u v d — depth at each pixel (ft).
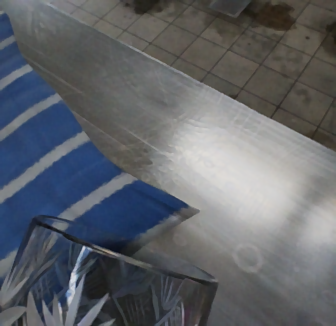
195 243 0.463
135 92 0.617
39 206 0.505
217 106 0.586
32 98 0.616
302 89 3.855
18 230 0.488
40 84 0.634
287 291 0.424
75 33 0.717
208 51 4.289
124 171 0.524
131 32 4.590
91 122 0.587
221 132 0.557
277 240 0.458
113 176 0.520
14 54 0.686
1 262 0.464
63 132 0.572
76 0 5.069
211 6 4.766
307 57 4.112
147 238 0.465
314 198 0.486
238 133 0.554
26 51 0.698
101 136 0.570
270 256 0.448
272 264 0.442
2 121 0.597
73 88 0.633
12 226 0.491
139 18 4.736
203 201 0.495
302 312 0.410
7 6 0.787
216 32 4.467
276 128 0.554
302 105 3.735
